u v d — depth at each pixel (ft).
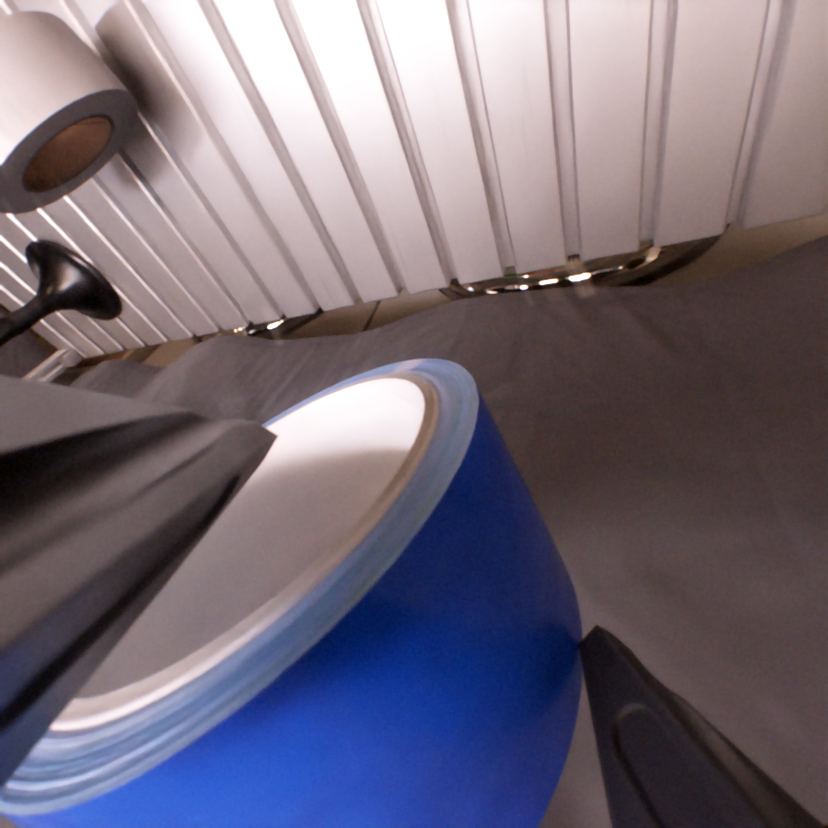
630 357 0.736
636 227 0.803
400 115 0.796
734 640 0.418
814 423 0.551
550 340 0.816
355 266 1.044
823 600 0.425
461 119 0.742
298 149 0.857
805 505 0.492
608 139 0.709
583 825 0.350
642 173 0.736
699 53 0.606
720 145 0.678
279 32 0.715
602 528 0.523
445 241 0.971
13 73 0.629
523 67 0.666
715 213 0.752
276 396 1.122
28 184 0.802
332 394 0.362
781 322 0.681
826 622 0.413
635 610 0.450
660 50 0.640
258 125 0.841
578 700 0.206
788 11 0.560
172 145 0.923
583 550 0.509
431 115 0.749
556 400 0.698
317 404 0.370
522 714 0.171
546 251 0.886
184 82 0.837
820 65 0.584
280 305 1.217
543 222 0.842
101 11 0.763
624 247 0.838
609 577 0.480
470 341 0.895
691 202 0.748
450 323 0.976
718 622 0.431
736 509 0.510
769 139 0.658
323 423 0.379
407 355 0.965
